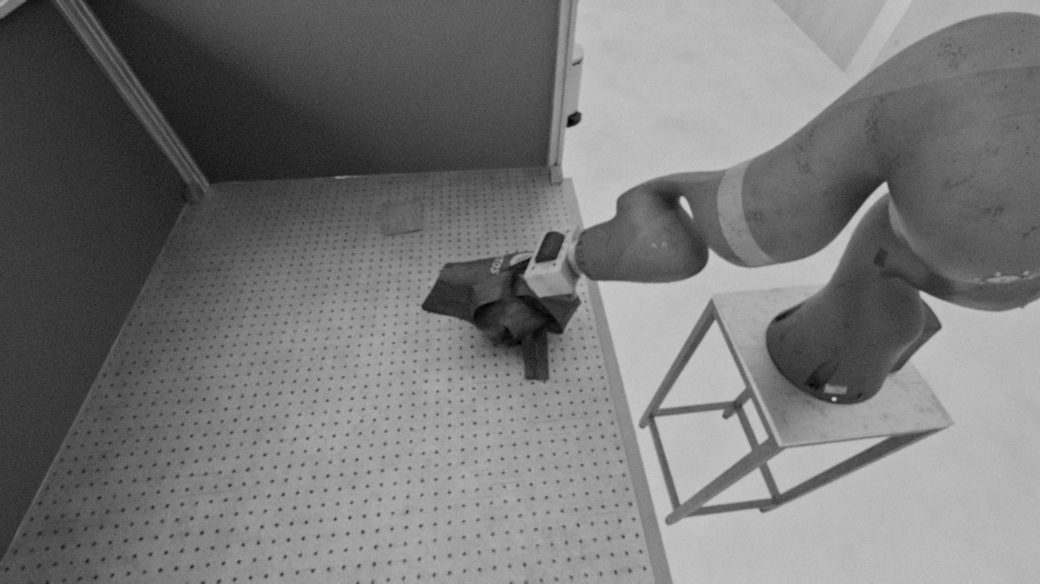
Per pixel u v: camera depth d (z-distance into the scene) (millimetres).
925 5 2787
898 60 406
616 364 993
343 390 943
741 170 534
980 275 375
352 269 1140
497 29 1066
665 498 1600
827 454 1702
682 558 1489
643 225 679
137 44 1017
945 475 1662
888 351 820
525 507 813
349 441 879
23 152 831
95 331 955
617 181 2640
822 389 914
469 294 927
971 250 360
